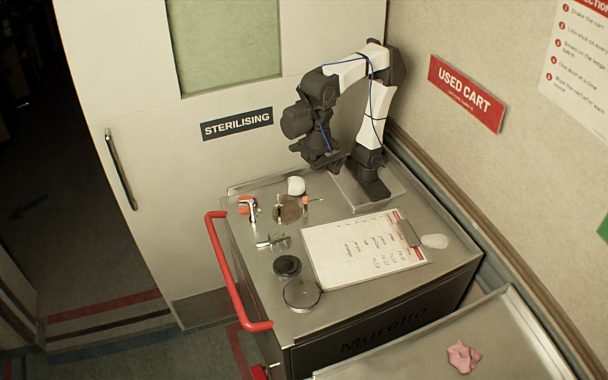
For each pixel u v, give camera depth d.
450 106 1.077
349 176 1.255
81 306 1.947
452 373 0.768
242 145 1.292
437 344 0.828
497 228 1.008
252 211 1.089
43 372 1.600
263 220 1.139
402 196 1.201
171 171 1.247
